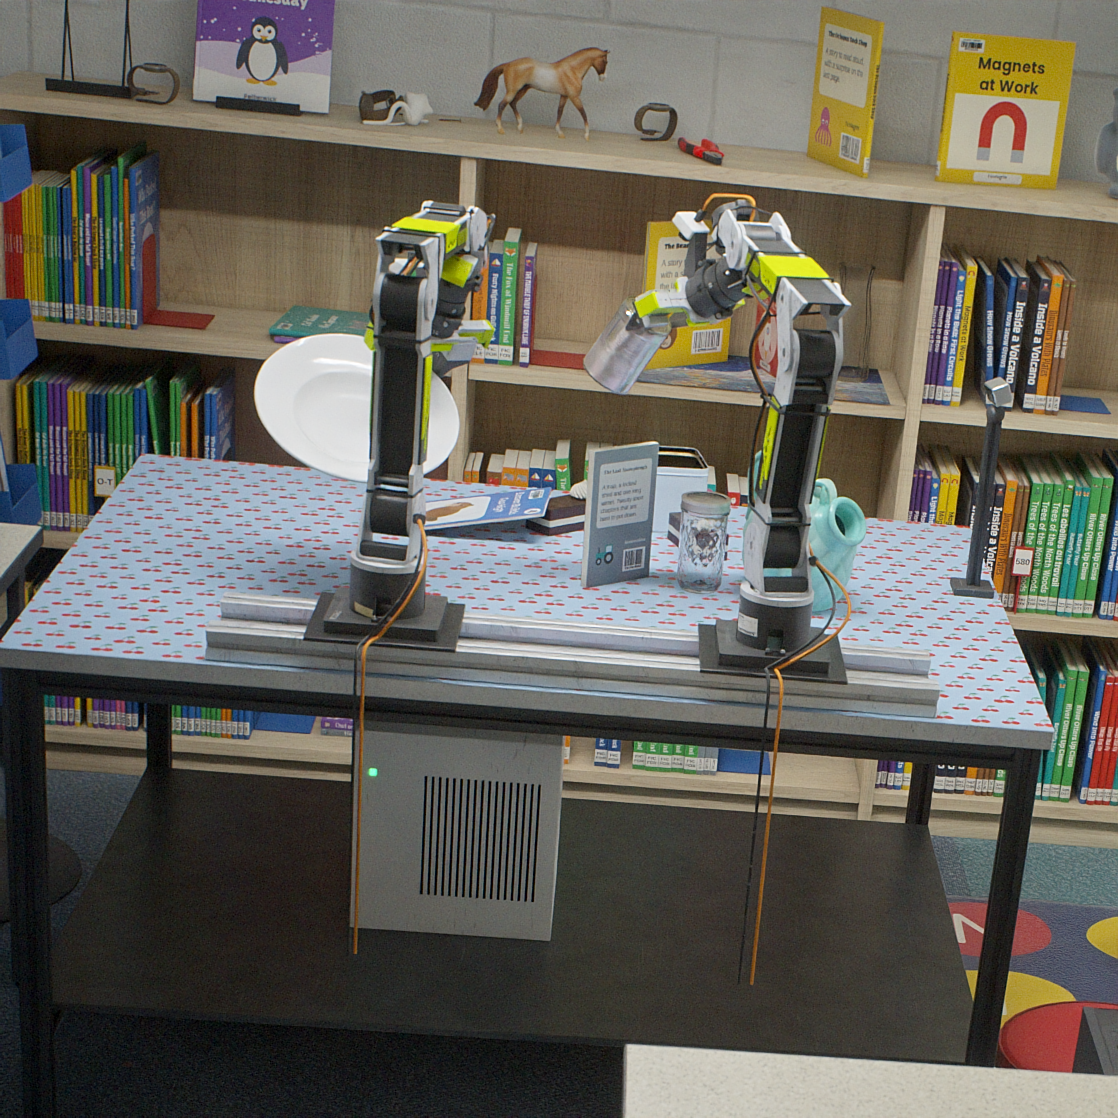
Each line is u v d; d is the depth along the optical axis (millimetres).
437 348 3310
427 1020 3377
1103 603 4627
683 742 3170
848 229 4560
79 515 4432
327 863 3810
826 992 3590
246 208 4475
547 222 4519
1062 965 4303
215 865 3759
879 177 4302
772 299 3017
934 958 3736
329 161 4449
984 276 4385
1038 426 4449
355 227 4501
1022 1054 3864
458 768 3519
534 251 4330
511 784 3535
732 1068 2232
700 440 4710
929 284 4324
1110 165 4378
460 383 4345
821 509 3474
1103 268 4620
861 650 3272
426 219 3143
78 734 4580
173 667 3073
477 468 4459
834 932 3782
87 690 3089
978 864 4690
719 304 3256
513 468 4446
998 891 3289
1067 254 4605
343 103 4436
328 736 4691
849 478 4760
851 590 3654
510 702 3121
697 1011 3490
